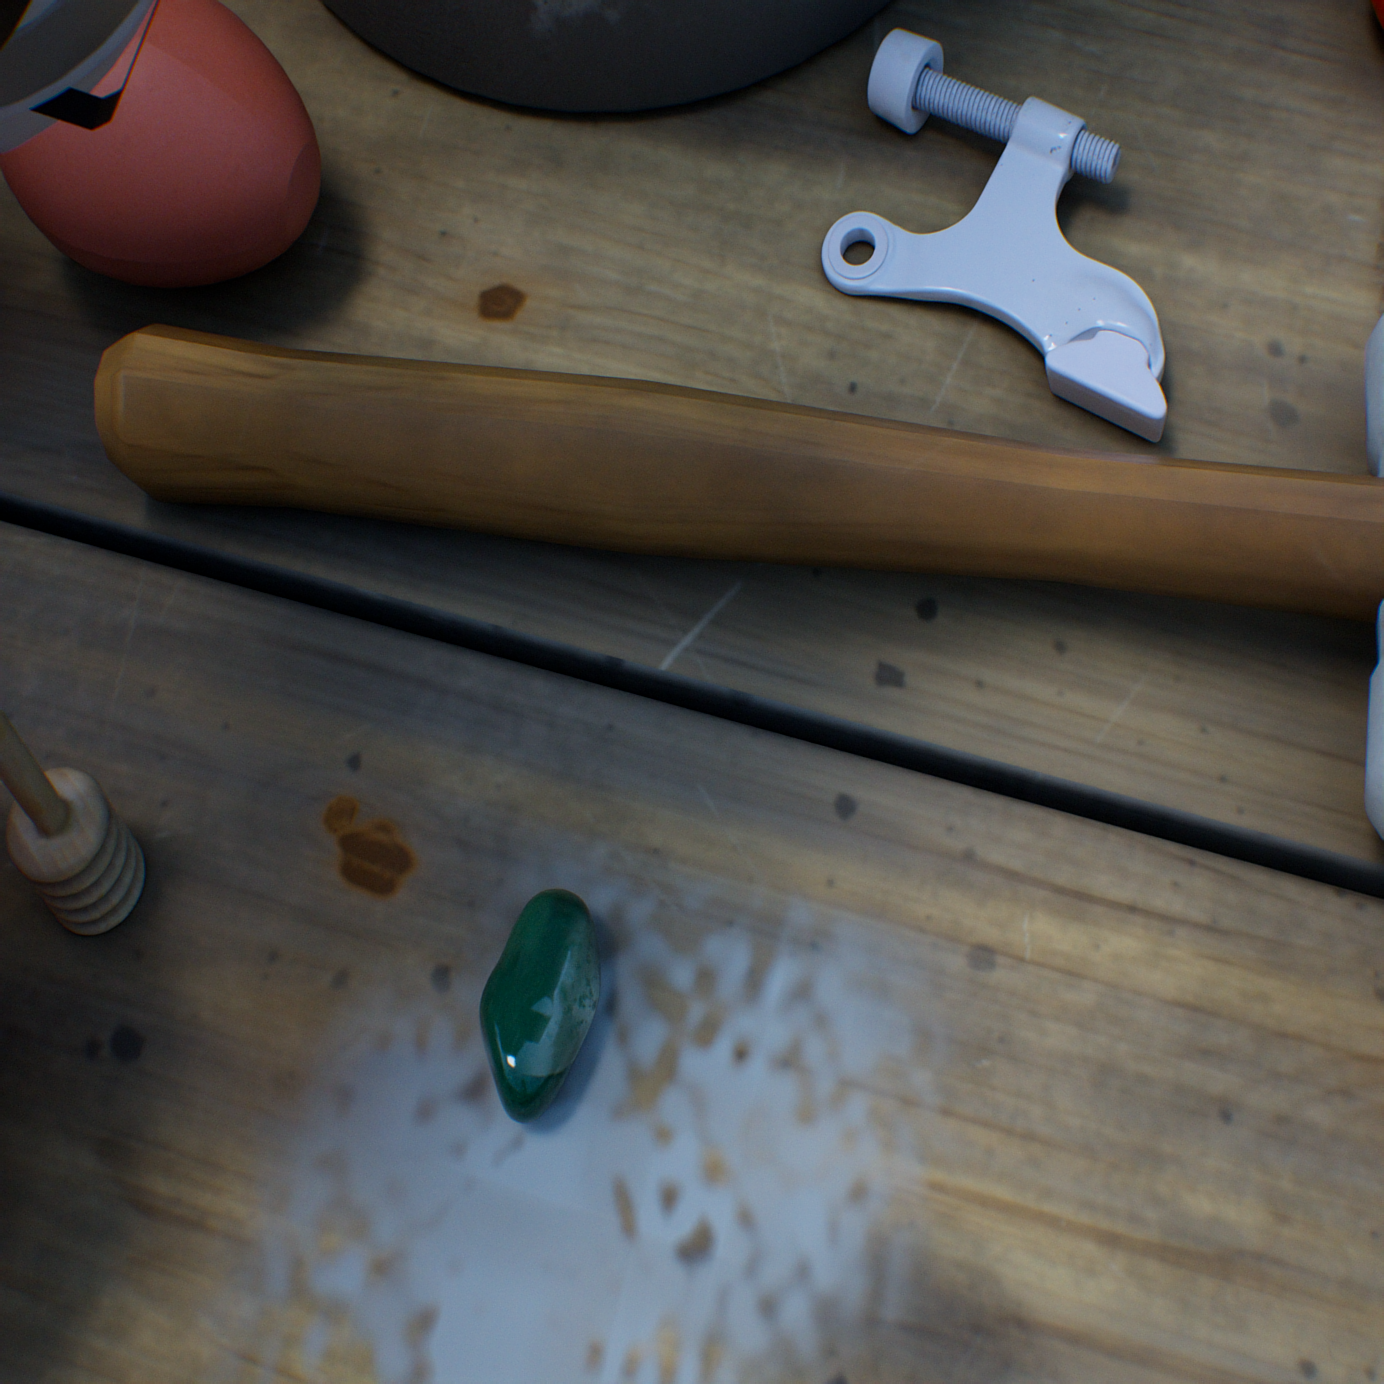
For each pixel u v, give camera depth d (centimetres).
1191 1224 34.0
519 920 35.6
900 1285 33.8
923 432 36.6
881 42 45.9
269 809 38.4
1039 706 38.3
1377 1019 35.3
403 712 39.1
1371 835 36.8
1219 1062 35.1
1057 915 36.5
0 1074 36.4
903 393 41.6
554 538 38.9
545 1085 34.2
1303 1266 33.6
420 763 38.6
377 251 44.1
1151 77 44.9
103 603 40.6
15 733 33.1
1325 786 37.3
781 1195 34.5
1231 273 42.5
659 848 37.5
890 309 42.6
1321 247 42.6
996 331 42.2
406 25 44.5
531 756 38.5
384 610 40.7
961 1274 33.8
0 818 38.6
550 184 44.6
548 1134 35.2
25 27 22.6
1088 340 40.3
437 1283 34.2
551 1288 34.0
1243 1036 35.3
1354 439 40.5
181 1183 35.3
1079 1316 33.4
